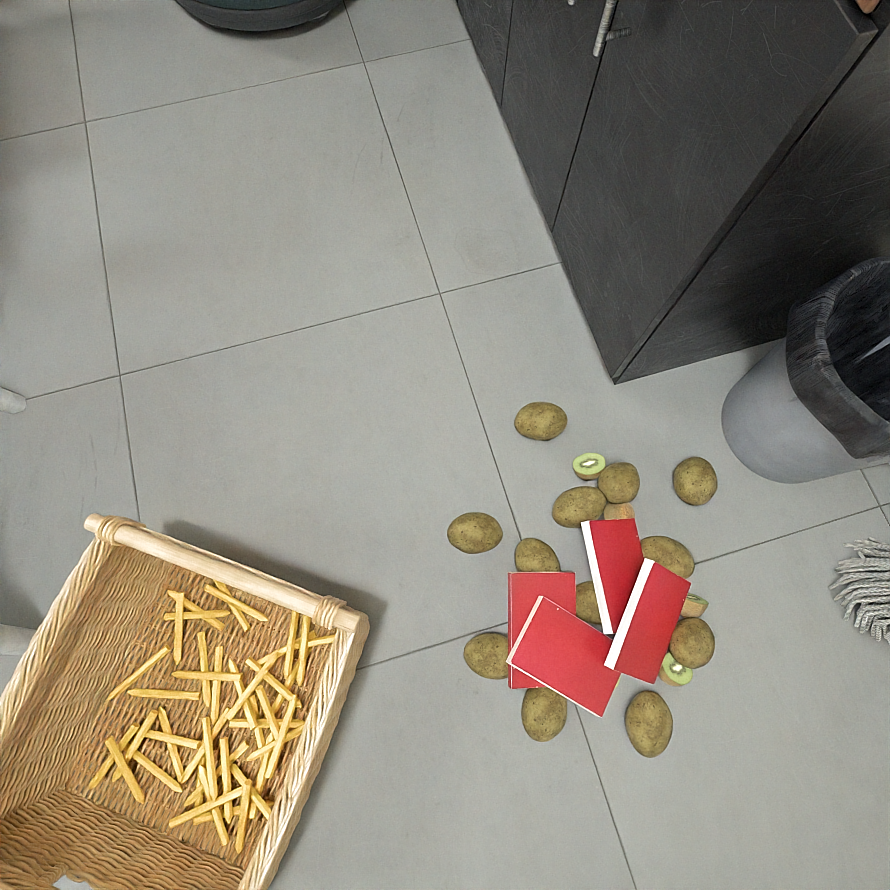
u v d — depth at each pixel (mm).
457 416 1054
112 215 1180
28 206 1186
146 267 1144
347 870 843
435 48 1320
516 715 905
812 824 863
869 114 503
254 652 924
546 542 986
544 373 1080
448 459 1029
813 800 872
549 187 1067
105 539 733
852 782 880
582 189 931
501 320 1113
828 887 839
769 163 533
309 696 907
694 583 967
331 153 1230
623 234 837
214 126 1250
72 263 1146
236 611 928
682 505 1006
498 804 869
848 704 912
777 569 975
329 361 1085
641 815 865
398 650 933
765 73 504
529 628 854
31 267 1143
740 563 977
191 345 1094
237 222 1177
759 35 499
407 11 1354
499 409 1058
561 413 984
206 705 889
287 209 1187
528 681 857
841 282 759
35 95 1273
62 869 705
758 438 939
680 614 952
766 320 970
